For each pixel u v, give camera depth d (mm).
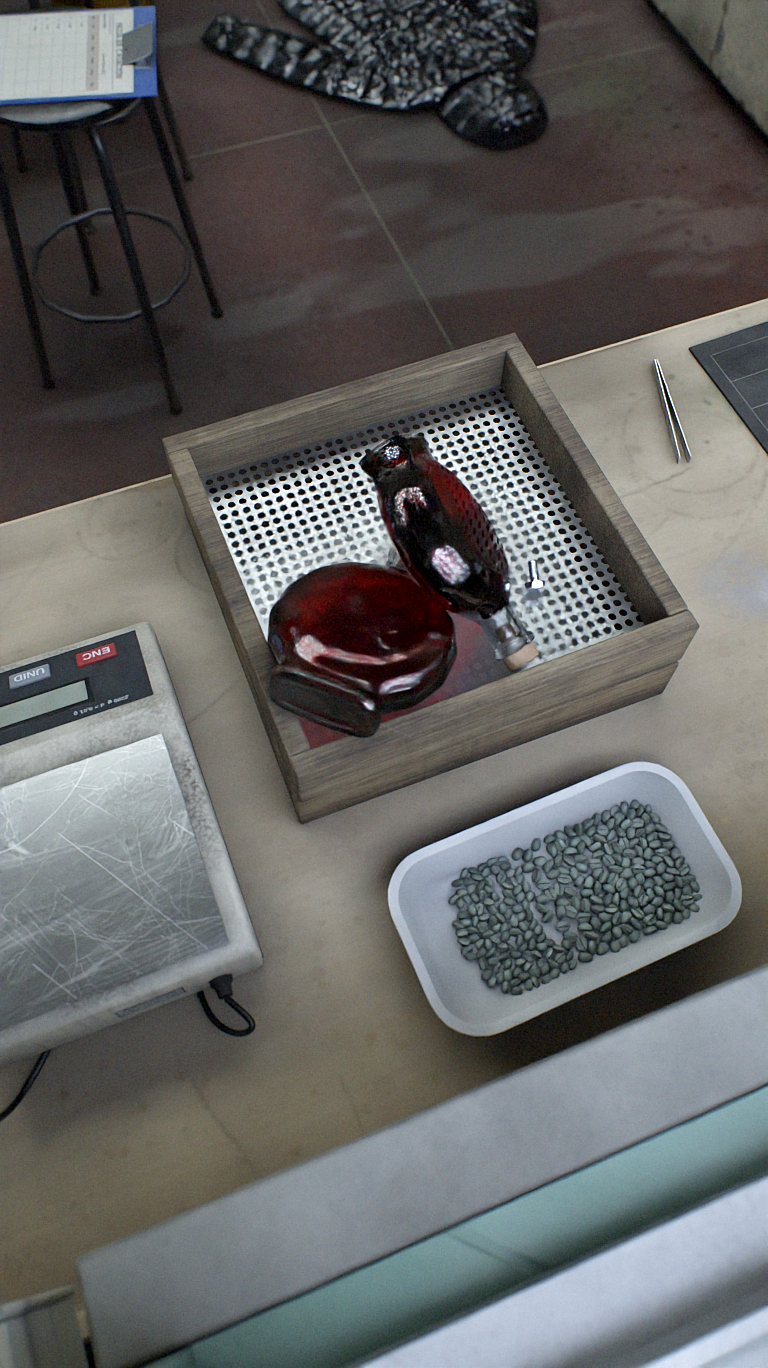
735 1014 496
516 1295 423
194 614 825
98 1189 637
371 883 727
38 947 623
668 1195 460
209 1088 664
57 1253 621
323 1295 441
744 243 2322
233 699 791
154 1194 636
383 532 790
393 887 689
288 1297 442
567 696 725
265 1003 689
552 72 2594
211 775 762
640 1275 427
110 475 2004
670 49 2644
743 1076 483
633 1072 484
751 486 890
